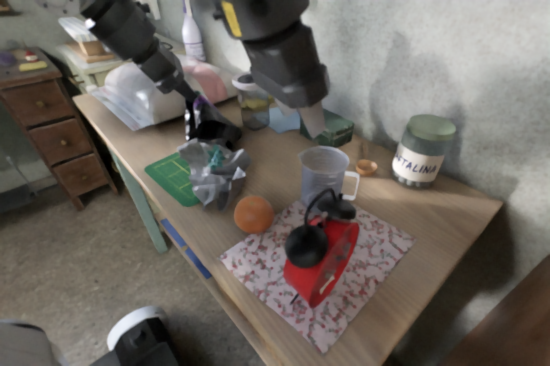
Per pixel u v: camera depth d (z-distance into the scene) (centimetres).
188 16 94.6
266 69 30.7
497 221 54.5
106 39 46.2
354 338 33.8
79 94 180.7
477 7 43.0
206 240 45.6
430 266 41.2
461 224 47.4
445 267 41.1
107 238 148.7
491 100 46.7
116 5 43.8
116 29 45.1
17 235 151.1
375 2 53.8
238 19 25.2
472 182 54.9
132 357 85.6
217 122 62.4
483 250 59.3
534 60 40.9
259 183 56.4
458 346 71.9
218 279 40.9
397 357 102.0
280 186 55.7
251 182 56.7
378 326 34.8
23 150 175.6
